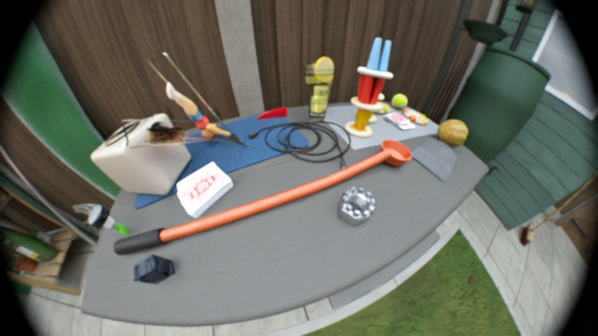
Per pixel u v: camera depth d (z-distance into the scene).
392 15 0.342
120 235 0.150
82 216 0.450
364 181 0.238
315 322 0.439
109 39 0.143
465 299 0.356
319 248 0.164
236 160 0.277
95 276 0.089
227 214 0.176
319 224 0.187
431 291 0.446
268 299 0.124
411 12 0.330
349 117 0.418
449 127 0.287
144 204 0.197
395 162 0.241
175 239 0.164
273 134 0.342
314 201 0.213
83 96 0.184
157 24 0.197
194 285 0.126
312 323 0.436
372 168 0.260
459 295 0.383
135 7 0.131
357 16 0.344
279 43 0.373
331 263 0.151
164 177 0.201
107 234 0.145
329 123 0.386
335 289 0.132
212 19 0.261
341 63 0.485
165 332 0.324
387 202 0.206
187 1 0.191
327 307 0.481
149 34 0.207
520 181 0.423
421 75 0.601
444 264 0.521
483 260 0.456
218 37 0.308
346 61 0.475
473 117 0.506
